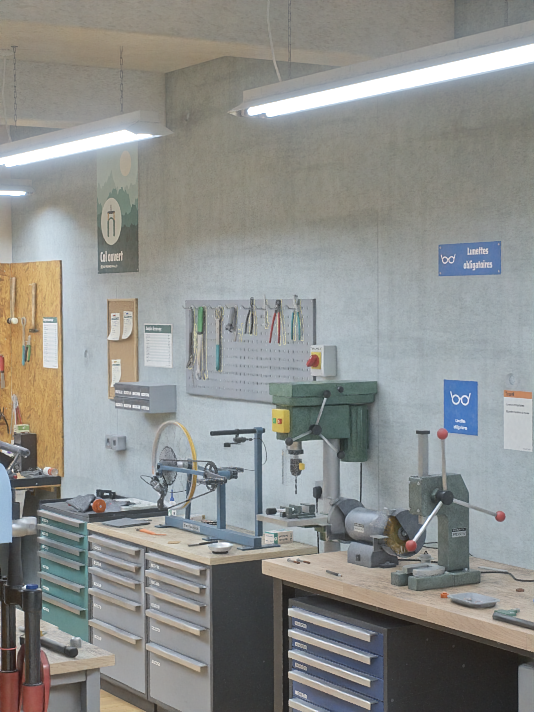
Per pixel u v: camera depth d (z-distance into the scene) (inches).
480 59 159.08
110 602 274.91
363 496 241.80
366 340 240.04
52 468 344.25
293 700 210.52
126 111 291.70
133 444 312.33
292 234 258.03
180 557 251.28
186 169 289.87
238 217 273.46
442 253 222.70
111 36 193.91
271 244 263.95
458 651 199.25
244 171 271.25
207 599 243.68
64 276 340.21
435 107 223.54
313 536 254.66
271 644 248.52
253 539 250.00
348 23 209.18
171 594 253.05
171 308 296.52
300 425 230.65
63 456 342.69
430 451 226.52
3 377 365.40
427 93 225.11
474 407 217.22
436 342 224.64
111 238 318.63
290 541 256.86
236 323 273.75
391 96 232.82
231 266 276.05
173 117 293.87
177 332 294.62
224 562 243.19
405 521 205.55
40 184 350.57
